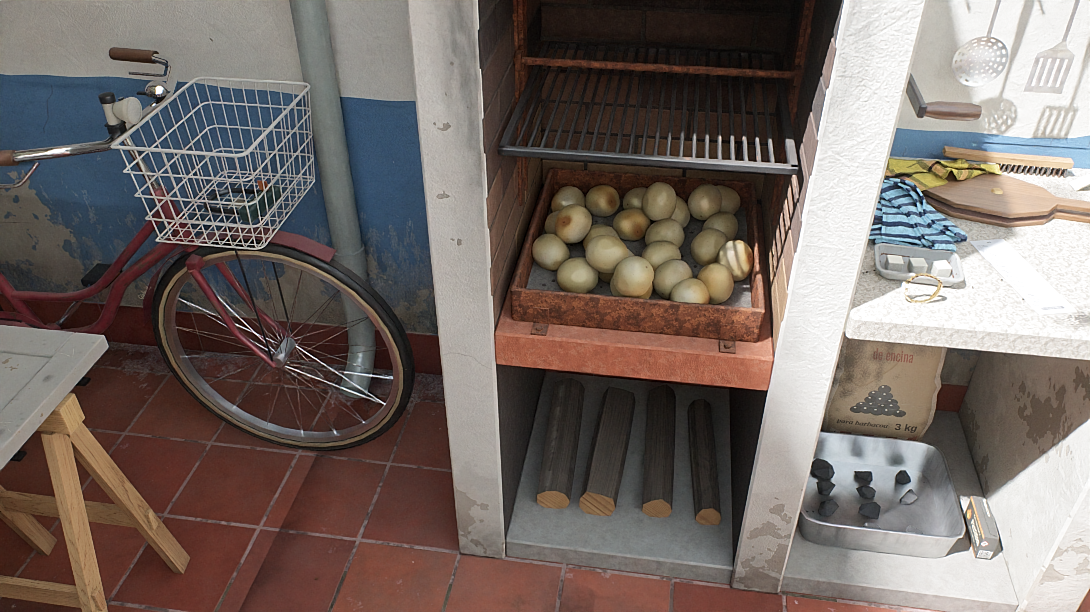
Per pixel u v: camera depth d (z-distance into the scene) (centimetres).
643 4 180.9
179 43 208.3
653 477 210.0
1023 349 147.3
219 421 243.1
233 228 197.6
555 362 166.9
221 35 205.4
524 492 214.1
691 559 198.0
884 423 221.0
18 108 226.2
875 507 206.9
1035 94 184.7
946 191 176.8
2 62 218.8
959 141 193.1
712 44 183.7
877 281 157.3
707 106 158.6
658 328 163.4
